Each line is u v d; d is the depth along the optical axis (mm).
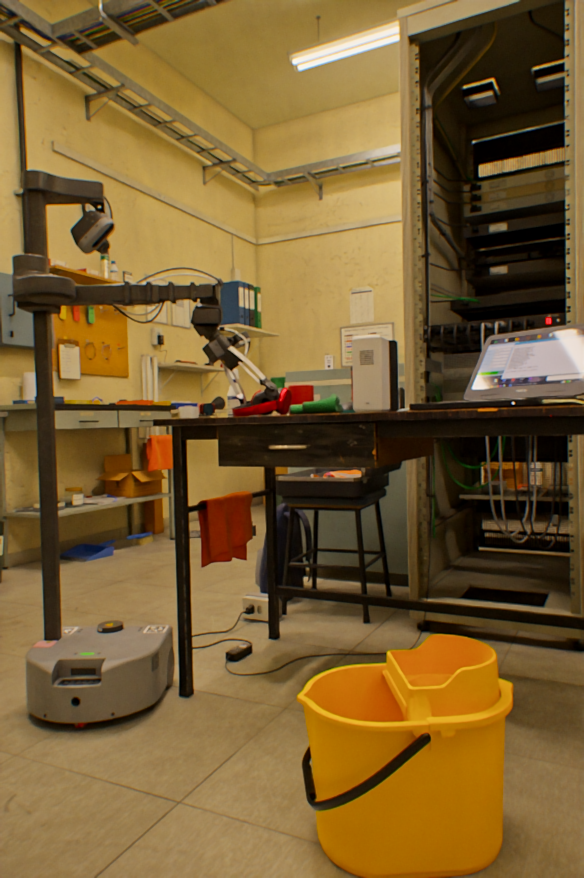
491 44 2369
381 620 2385
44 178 1724
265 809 1245
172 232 4791
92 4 4095
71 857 1126
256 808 1249
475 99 2760
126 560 3571
